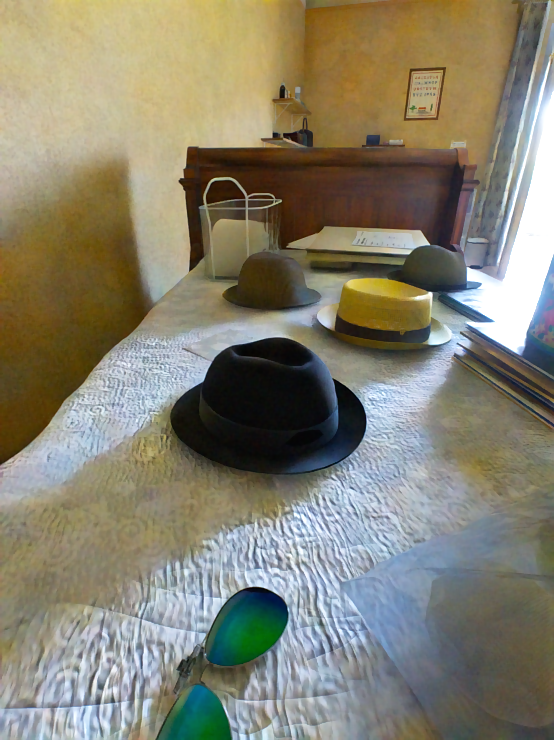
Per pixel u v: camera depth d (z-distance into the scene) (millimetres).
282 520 335
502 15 3070
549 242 5715
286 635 248
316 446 419
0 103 924
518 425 464
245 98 2404
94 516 337
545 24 2953
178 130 1722
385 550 307
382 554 303
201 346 678
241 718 207
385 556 302
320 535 320
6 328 1035
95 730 201
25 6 939
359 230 1516
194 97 1812
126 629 250
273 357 450
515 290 936
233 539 317
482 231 3750
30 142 1022
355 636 247
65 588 276
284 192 1540
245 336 721
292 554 304
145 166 1529
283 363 440
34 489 364
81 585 278
